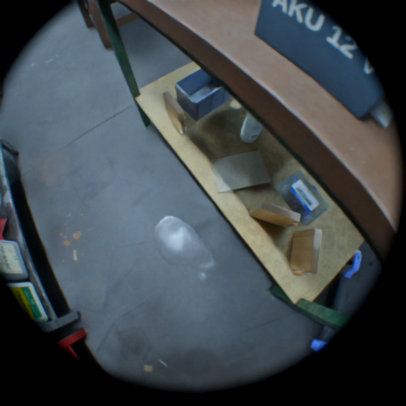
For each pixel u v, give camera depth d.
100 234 0.965
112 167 1.099
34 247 0.941
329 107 0.169
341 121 0.163
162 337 0.793
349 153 0.151
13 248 0.714
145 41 1.511
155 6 0.244
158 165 1.096
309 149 0.175
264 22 0.185
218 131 0.865
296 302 0.610
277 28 0.177
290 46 0.179
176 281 0.881
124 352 0.766
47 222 0.991
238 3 0.239
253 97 0.201
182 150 0.835
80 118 1.236
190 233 0.958
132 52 1.463
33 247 0.941
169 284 0.877
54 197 1.042
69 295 0.857
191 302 0.846
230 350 0.765
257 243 0.691
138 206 1.014
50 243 0.950
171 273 0.894
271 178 0.779
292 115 0.170
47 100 1.316
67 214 1.005
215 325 0.807
